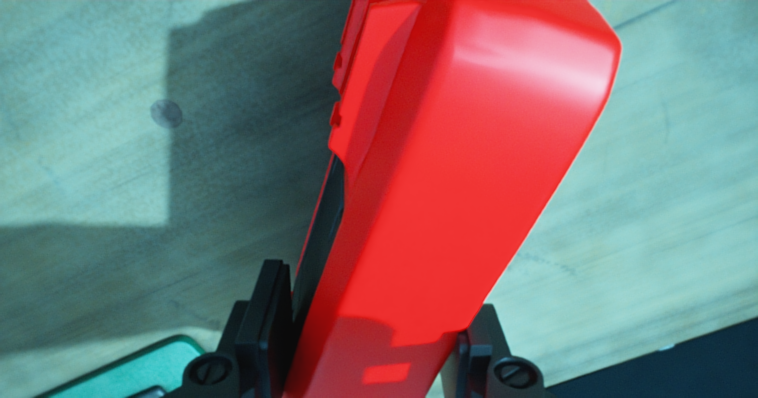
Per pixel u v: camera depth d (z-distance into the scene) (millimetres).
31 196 183
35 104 166
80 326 214
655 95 174
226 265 202
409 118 94
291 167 181
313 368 134
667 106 176
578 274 212
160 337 219
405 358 132
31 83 163
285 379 148
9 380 228
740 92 175
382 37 96
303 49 161
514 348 231
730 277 216
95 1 152
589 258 208
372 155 104
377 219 106
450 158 97
